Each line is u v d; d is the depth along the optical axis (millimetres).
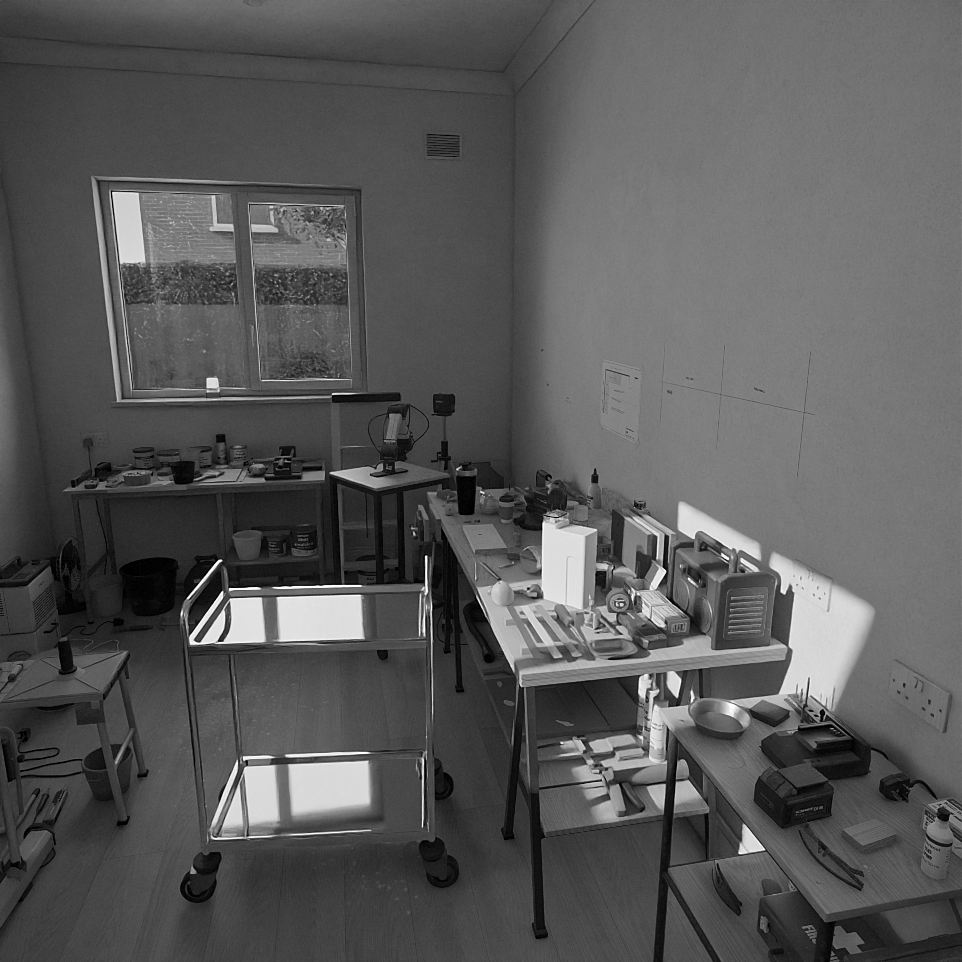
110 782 2377
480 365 4651
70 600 4151
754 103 1921
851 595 1634
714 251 2154
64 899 2108
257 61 3963
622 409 2901
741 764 1497
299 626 2074
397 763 2449
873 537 1558
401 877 2194
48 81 3826
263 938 1979
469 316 4565
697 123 2220
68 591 4051
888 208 1476
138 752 2638
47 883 2167
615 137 2854
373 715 3072
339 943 1964
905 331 1446
